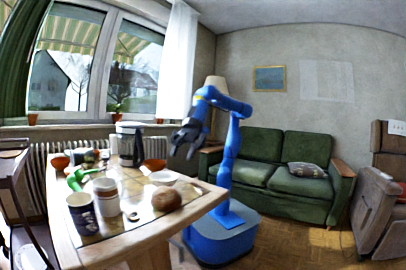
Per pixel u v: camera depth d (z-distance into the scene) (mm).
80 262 155
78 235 225
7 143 470
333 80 1574
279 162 1928
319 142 1586
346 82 1463
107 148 1187
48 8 465
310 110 1801
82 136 1096
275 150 1891
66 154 686
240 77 2367
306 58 1760
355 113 1424
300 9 1413
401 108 926
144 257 446
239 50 2344
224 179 927
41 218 669
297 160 1717
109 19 1130
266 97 2151
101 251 209
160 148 1690
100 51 1164
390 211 398
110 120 1406
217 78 2134
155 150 1644
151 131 1742
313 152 1617
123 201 436
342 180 936
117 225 313
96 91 1238
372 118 1266
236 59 2386
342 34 1367
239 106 830
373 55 1124
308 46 1715
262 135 2011
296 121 1921
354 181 1419
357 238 606
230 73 2463
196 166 2500
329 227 980
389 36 826
